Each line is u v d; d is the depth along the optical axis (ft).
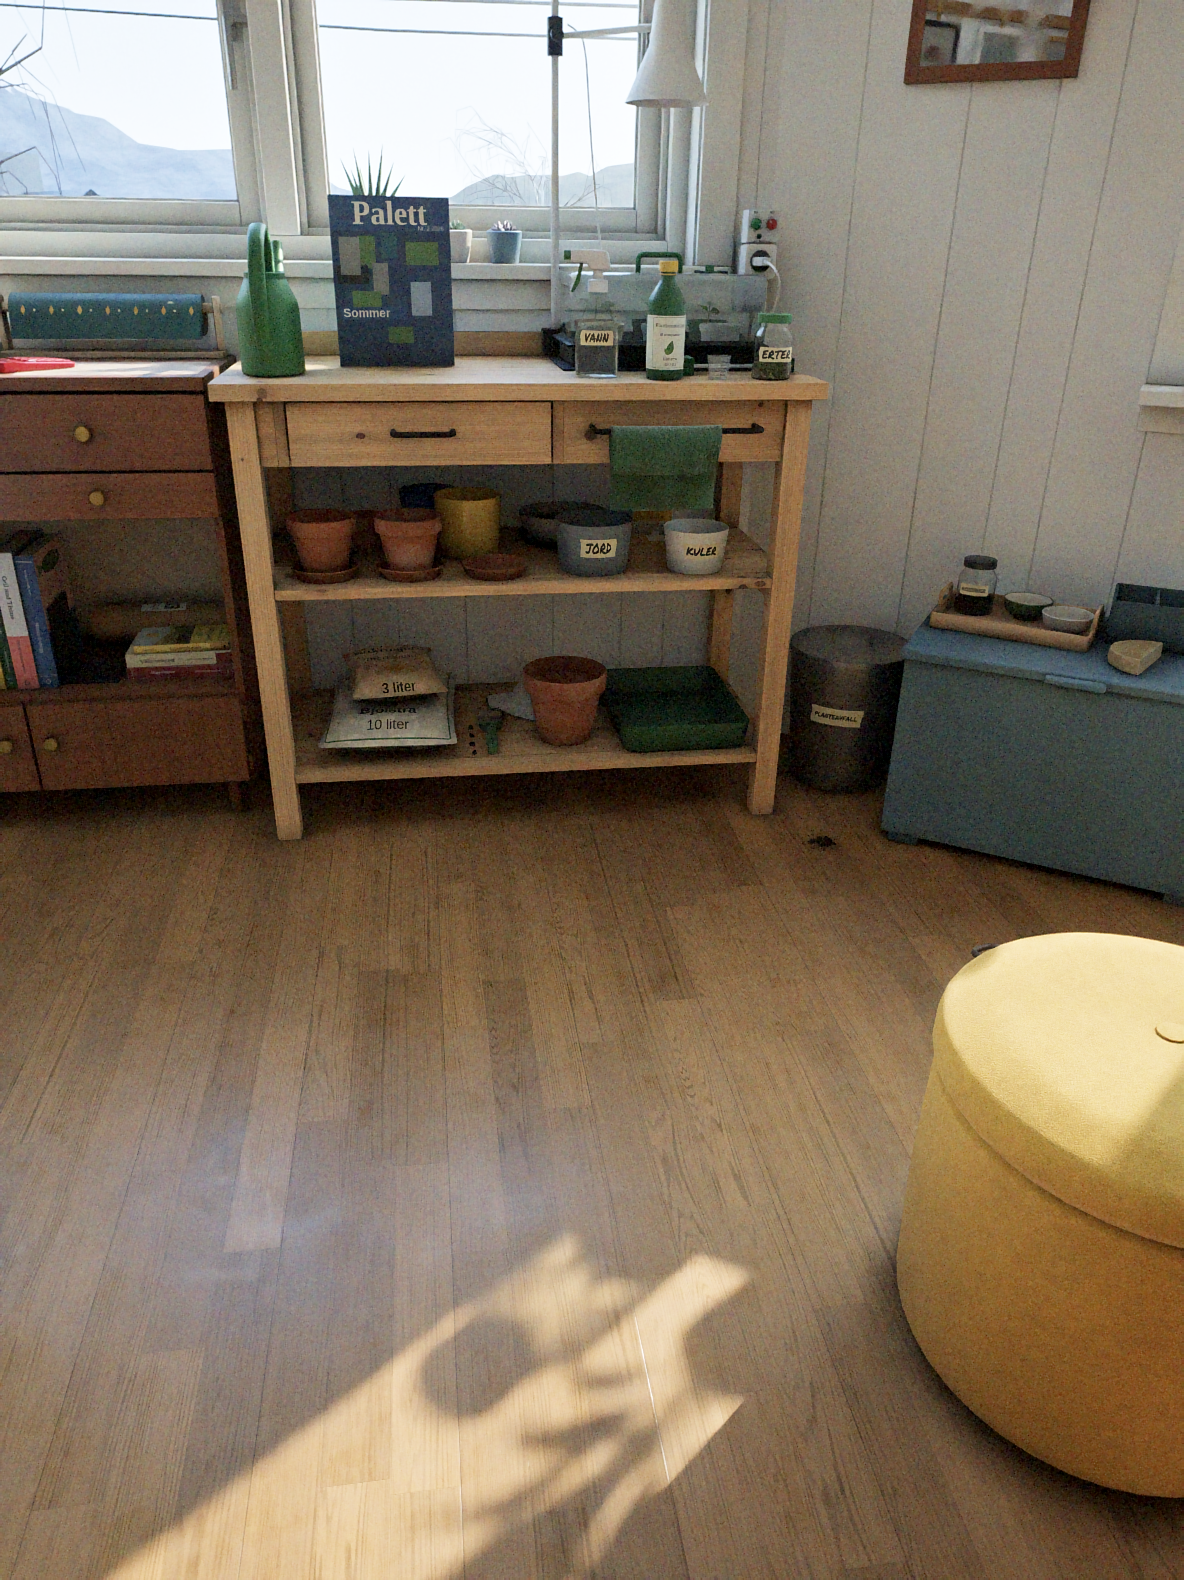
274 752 6.942
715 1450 3.620
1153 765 6.391
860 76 6.945
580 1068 5.275
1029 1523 3.427
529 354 7.567
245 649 7.165
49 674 7.021
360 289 6.600
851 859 7.098
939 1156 3.598
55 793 7.770
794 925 6.404
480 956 6.084
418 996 5.756
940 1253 3.623
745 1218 4.480
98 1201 4.511
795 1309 4.102
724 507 8.049
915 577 7.976
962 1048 3.481
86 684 7.116
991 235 6.955
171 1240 4.342
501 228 7.303
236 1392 3.777
